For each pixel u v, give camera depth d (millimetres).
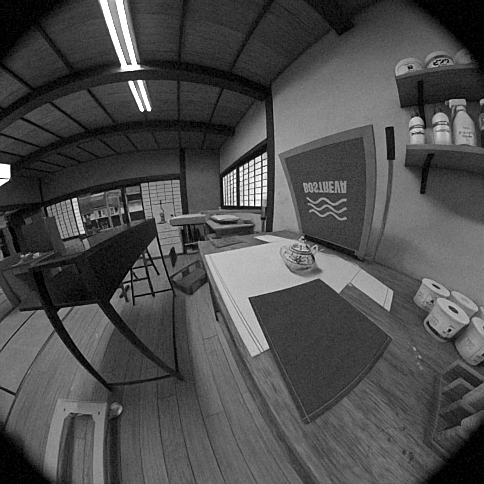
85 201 1995
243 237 831
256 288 330
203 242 742
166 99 730
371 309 194
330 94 334
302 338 177
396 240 314
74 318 613
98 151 1132
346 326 175
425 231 188
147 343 690
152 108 778
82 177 1254
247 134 1260
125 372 425
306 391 92
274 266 445
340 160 297
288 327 203
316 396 82
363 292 255
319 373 111
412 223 237
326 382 95
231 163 1897
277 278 372
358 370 92
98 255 230
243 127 1296
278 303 267
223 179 2567
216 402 392
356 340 140
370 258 394
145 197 2121
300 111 563
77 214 1445
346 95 269
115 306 965
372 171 225
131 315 913
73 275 283
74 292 205
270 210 1206
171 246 2254
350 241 448
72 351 148
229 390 464
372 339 128
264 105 835
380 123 217
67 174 1024
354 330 161
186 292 1318
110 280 266
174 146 1916
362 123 289
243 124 1276
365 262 419
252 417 313
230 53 331
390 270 324
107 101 422
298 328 198
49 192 862
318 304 248
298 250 368
